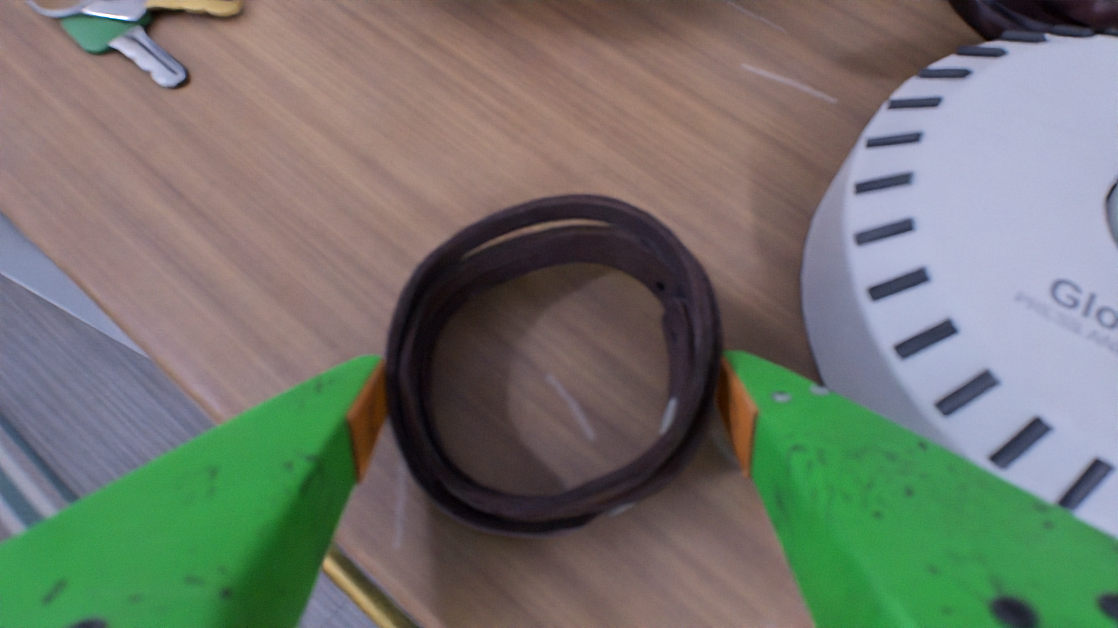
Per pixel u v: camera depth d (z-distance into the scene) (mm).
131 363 968
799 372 163
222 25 209
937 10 210
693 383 127
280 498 93
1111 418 114
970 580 77
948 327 122
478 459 155
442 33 207
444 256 149
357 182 185
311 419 115
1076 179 132
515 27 208
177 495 93
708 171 186
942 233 129
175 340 167
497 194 184
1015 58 147
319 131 192
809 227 179
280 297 171
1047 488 117
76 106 196
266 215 181
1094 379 117
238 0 207
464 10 211
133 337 168
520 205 150
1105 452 113
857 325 137
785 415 116
